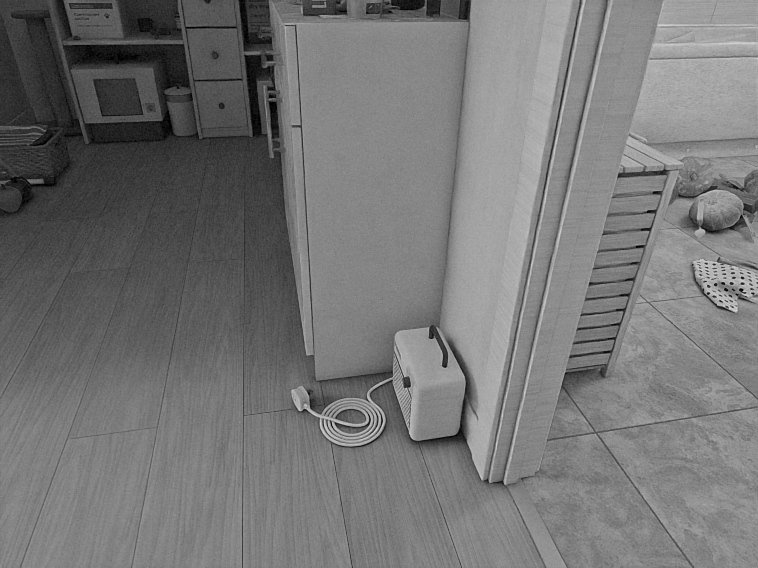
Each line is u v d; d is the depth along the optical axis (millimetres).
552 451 1168
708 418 1259
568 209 769
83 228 2051
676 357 1448
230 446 1165
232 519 1017
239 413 1248
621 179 1071
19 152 2356
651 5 651
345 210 1118
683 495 1078
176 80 3298
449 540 987
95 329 1513
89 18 2689
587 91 692
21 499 1046
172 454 1145
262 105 3027
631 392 1329
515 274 853
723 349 1481
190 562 944
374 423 1221
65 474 1097
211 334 1502
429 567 943
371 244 1173
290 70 955
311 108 995
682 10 3077
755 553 975
